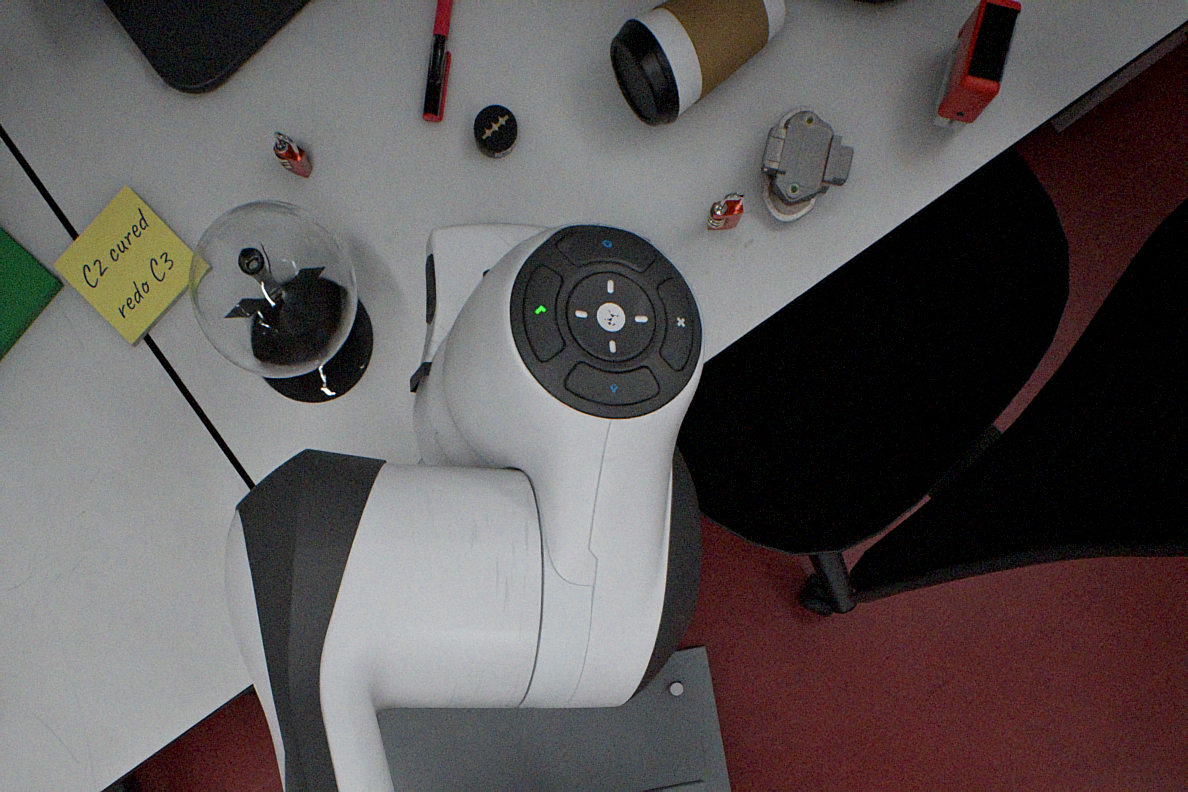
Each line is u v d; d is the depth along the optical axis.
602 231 0.399
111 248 0.802
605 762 1.585
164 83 0.796
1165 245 0.897
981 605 1.566
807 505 1.103
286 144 0.771
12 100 0.799
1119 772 1.589
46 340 0.817
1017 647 1.572
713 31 0.733
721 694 1.585
